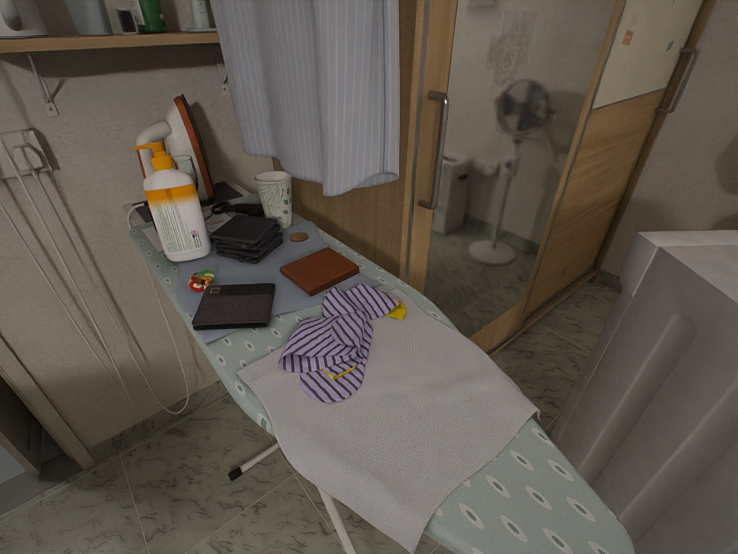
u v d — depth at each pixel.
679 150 1.651
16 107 0.793
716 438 0.652
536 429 0.422
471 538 0.335
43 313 0.996
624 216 1.914
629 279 0.839
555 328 1.832
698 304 0.677
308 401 0.455
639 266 0.809
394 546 1.087
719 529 0.647
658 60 1.388
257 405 0.453
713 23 1.437
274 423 0.431
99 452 1.284
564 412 1.118
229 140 1.101
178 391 1.388
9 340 0.975
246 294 0.609
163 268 0.705
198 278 0.647
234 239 0.685
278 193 0.773
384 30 0.431
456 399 0.455
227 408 1.480
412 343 0.535
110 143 0.923
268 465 1.289
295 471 1.271
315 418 0.436
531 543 0.331
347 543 0.857
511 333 1.642
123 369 1.211
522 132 0.974
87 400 1.181
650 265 0.784
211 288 0.622
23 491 1.228
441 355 0.515
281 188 0.770
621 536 0.335
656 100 1.561
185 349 1.326
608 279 2.084
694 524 0.694
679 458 0.727
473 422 0.430
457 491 0.368
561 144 1.142
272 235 0.739
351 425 0.428
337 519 0.853
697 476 0.690
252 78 0.690
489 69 0.785
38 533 1.127
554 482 0.374
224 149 1.103
